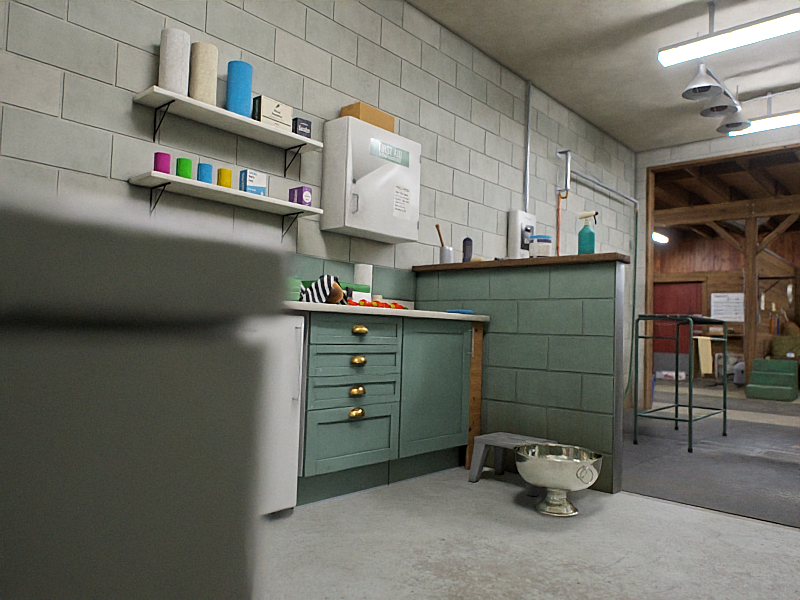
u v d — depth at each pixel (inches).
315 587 71.19
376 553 82.65
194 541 12.32
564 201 220.94
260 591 13.84
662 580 76.90
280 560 79.07
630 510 107.73
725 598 72.26
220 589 12.76
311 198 121.66
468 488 119.01
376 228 133.81
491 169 184.54
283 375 95.94
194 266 12.37
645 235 268.64
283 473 95.77
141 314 11.74
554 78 198.20
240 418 13.15
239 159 117.39
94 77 97.29
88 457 10.80
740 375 412.05
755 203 366.20
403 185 140.79
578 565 80.87
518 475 131.55
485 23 164.72
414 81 157.40
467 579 74.97
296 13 128.34
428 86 161.77
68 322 11.29
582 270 125.49
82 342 10.74
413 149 143.63
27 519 10.07
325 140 132.79
